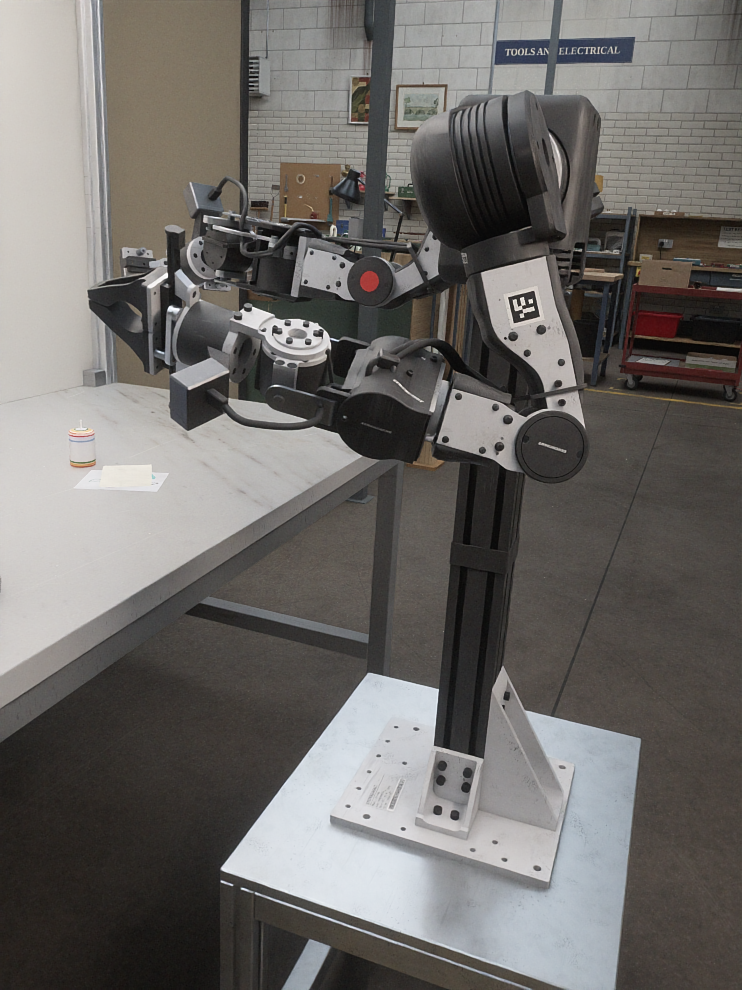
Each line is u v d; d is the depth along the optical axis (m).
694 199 8.779
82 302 1.904
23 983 1.259
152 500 1.201
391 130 9.815
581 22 8.747
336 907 0.831
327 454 1.490
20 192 1.682
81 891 1.434
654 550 3.163
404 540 3.119
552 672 2.240
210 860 1.520
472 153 0.610
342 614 2.502
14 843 1.533
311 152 10.268
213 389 0.631
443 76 9.428
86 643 0.842
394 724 1.123
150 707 1.978
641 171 8.902
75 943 1.332
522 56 9.050
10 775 1.715
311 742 1.880
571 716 2.040
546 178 0.616
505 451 0.647
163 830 1.587
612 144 8.943
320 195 10.344
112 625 0.878
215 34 2.322
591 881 0.883
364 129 9.937
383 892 0.853
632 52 8.635
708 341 8.648
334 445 1.553
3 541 1.025
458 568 0.892
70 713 1.936
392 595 1.852
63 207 1.800
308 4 9.800
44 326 1.805
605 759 1.091
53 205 1.772
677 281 6.162
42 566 0.961
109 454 1.414
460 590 0.909
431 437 0.673
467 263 0.654
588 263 9.359
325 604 2.561
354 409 0.646
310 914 0.846
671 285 6.185
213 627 2.379
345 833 0.932
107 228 1.884
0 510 1.128
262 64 9.887
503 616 0.912
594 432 5.015
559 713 2.050
